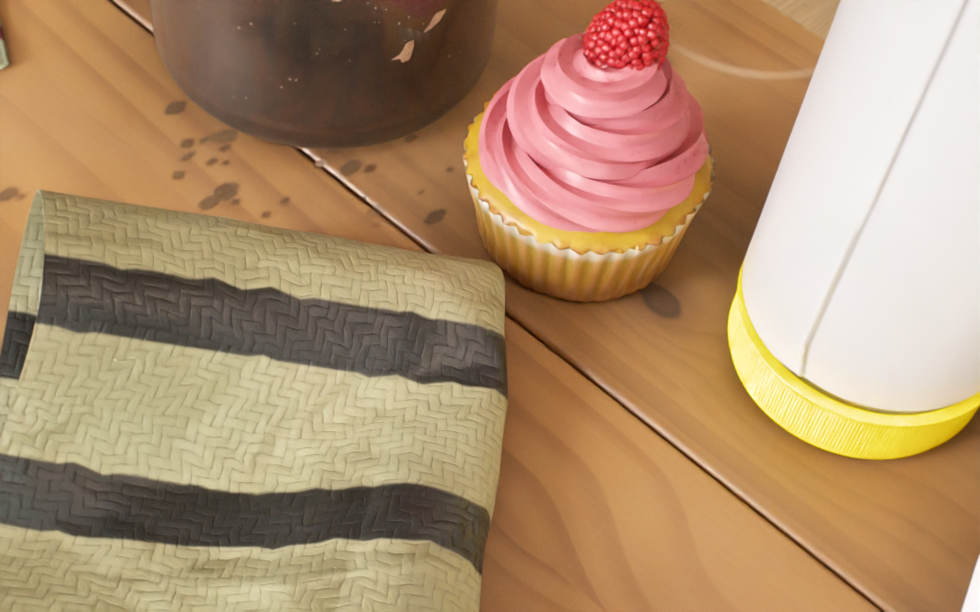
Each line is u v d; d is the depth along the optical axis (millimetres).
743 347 387
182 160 426
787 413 381
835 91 316
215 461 353
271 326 350
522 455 379
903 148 304
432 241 417
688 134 386
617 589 359
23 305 363
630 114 367
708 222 430
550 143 374
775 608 360
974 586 344
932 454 389
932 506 380
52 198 343
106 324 333
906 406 363
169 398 347
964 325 337
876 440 376
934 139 298
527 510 369
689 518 372
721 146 448
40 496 341
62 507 342
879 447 378
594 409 389
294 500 348
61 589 327
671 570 363
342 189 425
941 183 304
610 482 376
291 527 342
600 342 401
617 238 383
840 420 372
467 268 385
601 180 377
